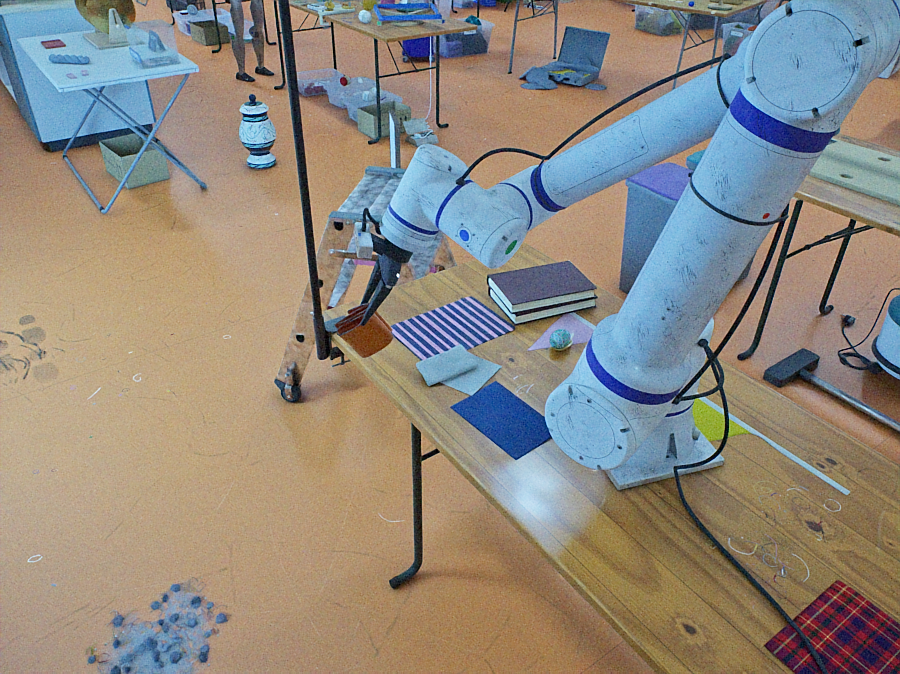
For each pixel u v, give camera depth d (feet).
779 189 2.695
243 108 14.287
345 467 7.835
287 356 8.509
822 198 7.912
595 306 5.984
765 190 2.696
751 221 2.791
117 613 6.326
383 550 6.922
